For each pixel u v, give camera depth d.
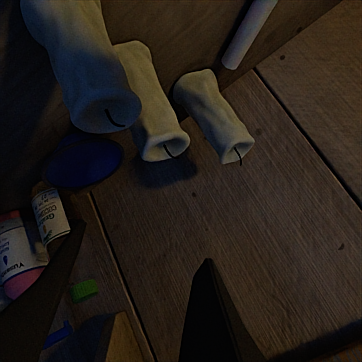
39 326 0.063
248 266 0.377
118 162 0.398
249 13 0.311
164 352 0.403
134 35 0.284
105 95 0.175
